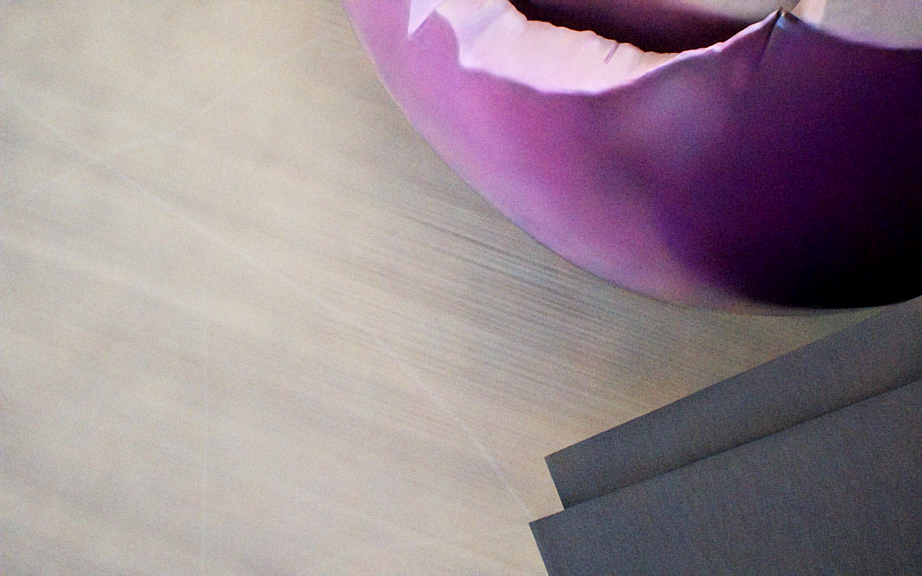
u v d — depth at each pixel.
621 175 0.077
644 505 0.073
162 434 0.094
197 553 0.094
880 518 0.061
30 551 0.093
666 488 0.072
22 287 0.095
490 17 0.076
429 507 0.095
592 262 0.084
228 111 0.096
